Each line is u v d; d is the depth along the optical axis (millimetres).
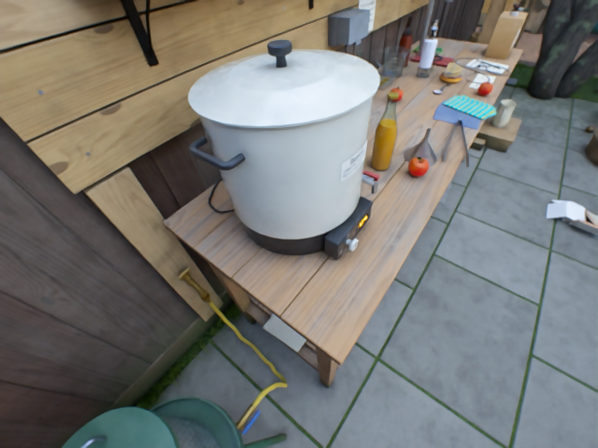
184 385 1234
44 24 446
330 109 388
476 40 1959
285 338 1128
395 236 692
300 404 1153
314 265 651
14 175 541
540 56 2726
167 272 943
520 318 1324
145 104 644
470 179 2056
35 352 725
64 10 458
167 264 927
